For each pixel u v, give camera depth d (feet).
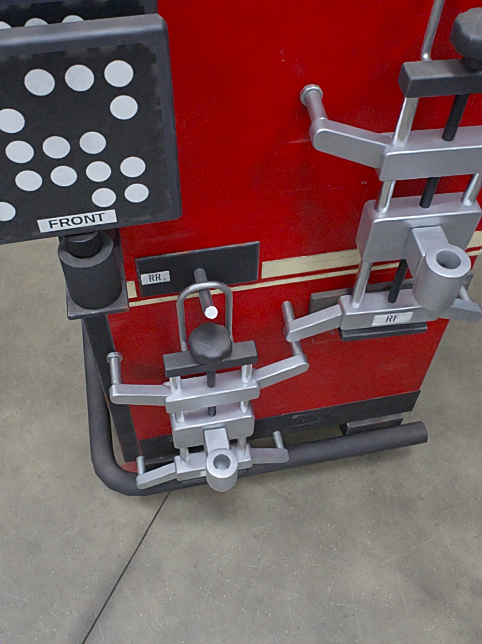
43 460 4.370
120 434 3.481
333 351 3.279
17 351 4.922
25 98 1.386
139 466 3.689
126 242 2.397
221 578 3.907
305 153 2.242
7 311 5.161
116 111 1.458
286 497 4.228
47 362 4.863
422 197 2.217
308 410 3.708
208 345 2.532
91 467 4.342
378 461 4.394
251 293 2.781
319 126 1.903
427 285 2.138
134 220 1.723
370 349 3.337
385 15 1.899
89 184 1.599
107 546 4.017
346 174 2.357
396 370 3.564
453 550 4.027
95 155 1.537
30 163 1.514
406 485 4.289
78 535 4.058
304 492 4.251
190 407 2.906
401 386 3.722
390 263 2.815
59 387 4.728
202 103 2.004
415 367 3.582
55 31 1.307
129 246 2.416
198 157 2.162
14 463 4.354
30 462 4.359
